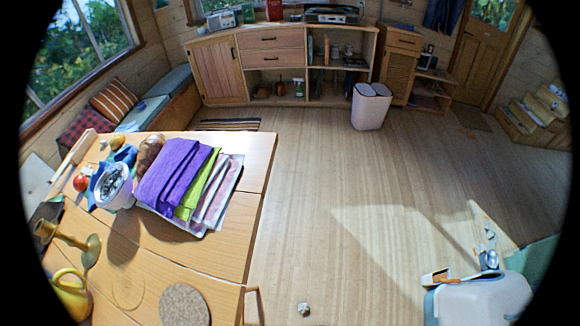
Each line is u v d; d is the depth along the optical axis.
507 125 1.410
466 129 1.469
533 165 1.037
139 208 0.299
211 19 1.250
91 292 0.154
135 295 0.177
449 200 1.008
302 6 1.343
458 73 1.572
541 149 1.172
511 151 1.221
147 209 0.298
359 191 1.144
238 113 1.778
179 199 0.272
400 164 1.260
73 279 0.158
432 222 0.931
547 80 0.969
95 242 0.221
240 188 0.332
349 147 1.400
